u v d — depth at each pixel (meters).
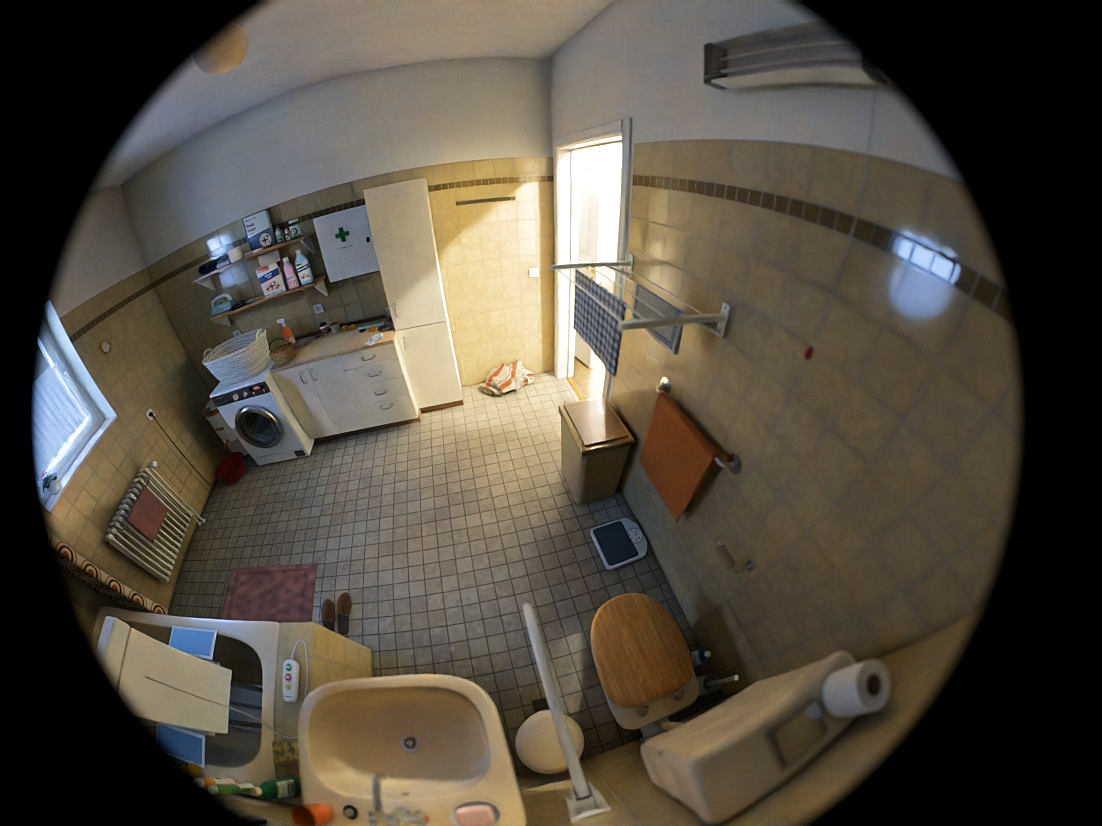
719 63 0.459
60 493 0.608
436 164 1.827
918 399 0.370
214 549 1.685
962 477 0.271
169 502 1.496
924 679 0.185
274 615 1.402
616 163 4.133
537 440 2.533
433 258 1.982
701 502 1.250
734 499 1.039
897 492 0.430
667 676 0.895
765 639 0.856
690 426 1.161
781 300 0.697
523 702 1.177
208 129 1.037
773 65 0.327
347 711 0.646
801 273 0.607
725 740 0.317
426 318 2.248
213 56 0.337
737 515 1.028
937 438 0.331
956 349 0.268
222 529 1.830
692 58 0.585
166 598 1.250
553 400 2.909
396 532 1.929
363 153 1.626
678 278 1.122
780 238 0.633
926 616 0.301
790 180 0.529
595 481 1.910
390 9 0.644
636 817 0.327
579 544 1.845
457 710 0.697
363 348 2.104
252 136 1.236
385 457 2.441
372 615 1.499
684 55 0.603
